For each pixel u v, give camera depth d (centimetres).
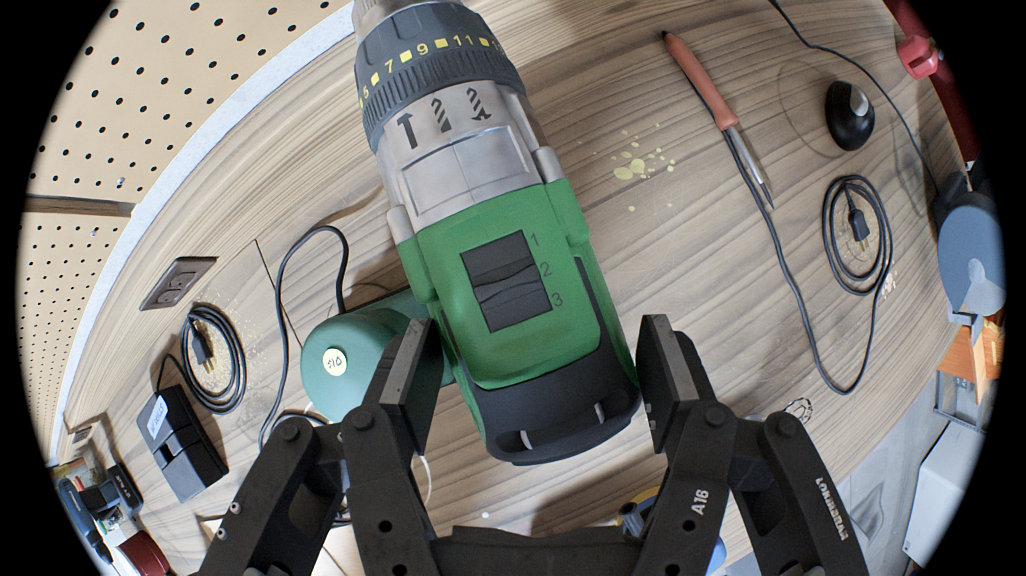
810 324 35.2
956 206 21.0
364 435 8.0
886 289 33.8
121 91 10.7
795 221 34.6
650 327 10.8
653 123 35.2
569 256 10.2
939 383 113.2
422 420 10.3
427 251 10.3
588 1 27.8
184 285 34.6
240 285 39.4
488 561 5.7
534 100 35.9
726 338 36.1
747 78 33.8
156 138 16.9
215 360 40.4
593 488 38.0
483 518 39.1
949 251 24.9
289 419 8.3
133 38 8.4
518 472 38.5
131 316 30.3
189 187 25.6
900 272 33.3
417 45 10.1
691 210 35.5
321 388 26.0
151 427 35.9
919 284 33.0
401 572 5.3
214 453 40.8
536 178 10.1
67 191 11.3
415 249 10.6
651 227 35.9
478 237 10.1
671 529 5.3
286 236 38.6
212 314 39.7
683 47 32.4
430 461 39.0
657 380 9.9
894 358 34.1
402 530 5.7
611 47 34.8
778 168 34.4
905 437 117.6
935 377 113.6
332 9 18.4
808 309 35.1
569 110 35.7
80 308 21.6
